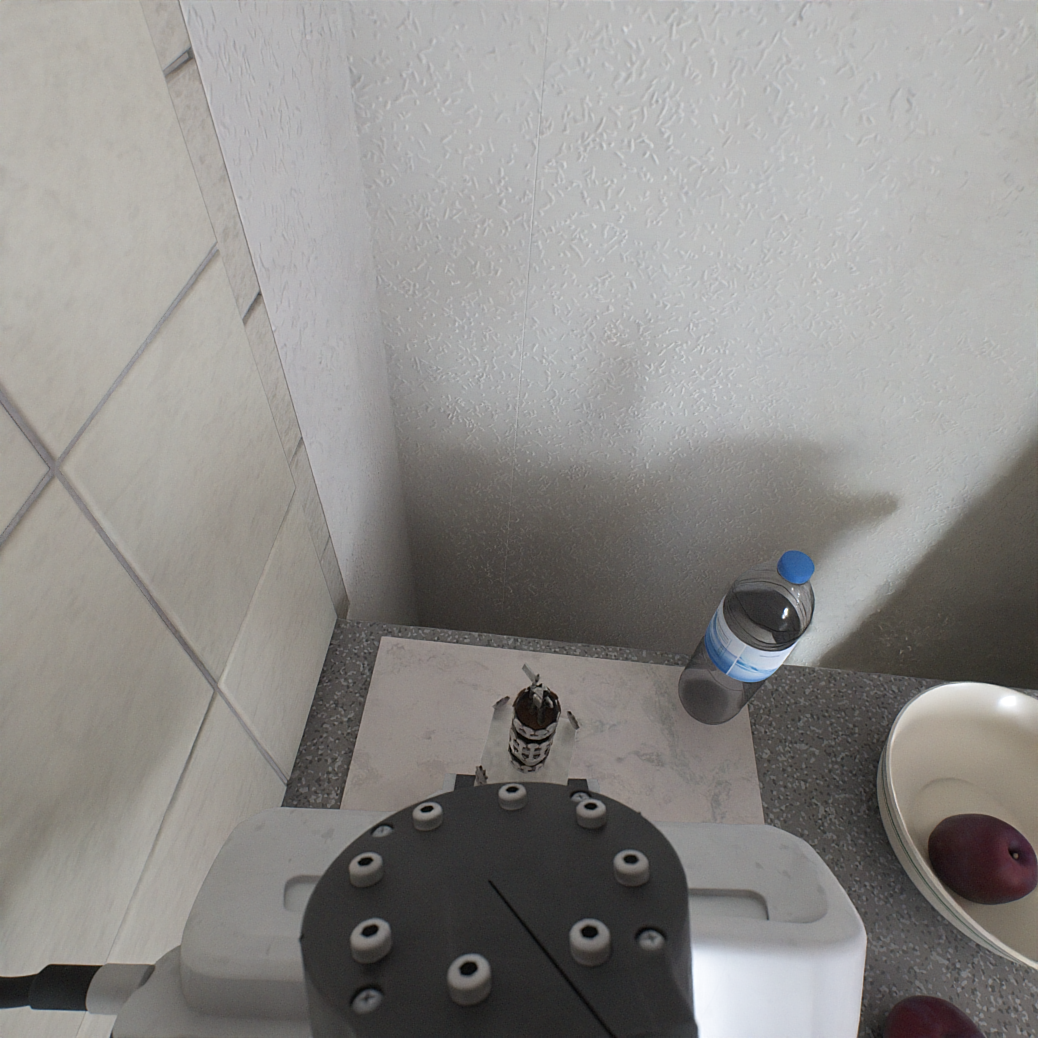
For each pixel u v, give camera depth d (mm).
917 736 453
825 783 453
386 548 701
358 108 440
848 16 382
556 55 408
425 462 711
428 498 759
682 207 475
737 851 216
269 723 381
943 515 714
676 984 77
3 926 185
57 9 171
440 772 438
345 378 488
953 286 507
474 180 472
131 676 236
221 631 305
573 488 726
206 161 265
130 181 207
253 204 310
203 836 308
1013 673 977
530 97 427
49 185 174
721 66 406
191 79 249
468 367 605
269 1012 159
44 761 195
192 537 269
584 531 786
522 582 884
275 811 225
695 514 745
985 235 474
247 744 350
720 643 396
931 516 717
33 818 193
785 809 441
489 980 78
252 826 215
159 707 257
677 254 504
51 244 177
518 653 498
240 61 284
